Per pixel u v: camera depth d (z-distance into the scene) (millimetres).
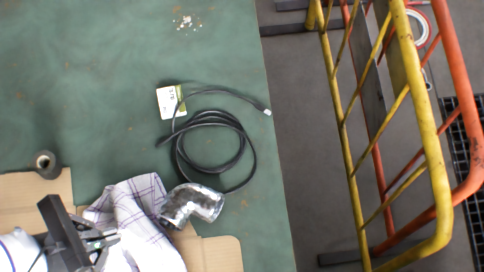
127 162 1236
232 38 1325
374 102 1521
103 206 1194
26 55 1315
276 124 2177
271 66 2249
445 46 1178
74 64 1307
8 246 857
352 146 2151
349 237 2048
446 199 1070
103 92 1285
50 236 886
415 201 2087
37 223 1192
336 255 2021
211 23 1337
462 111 1135
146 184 1199
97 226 1158
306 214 2074
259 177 1226
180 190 1157
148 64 1306
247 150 1244
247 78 1295
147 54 1313
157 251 1103
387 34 1635
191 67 1303
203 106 1275
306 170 2123
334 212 2076
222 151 1244
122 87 1289
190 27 1334
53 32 1333
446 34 1178
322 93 2215
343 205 2083
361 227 1792
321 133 2166
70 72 1301
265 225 1196
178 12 1347
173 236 1185
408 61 1159
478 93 2218
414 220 1530
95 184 1221
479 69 2249
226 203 1210
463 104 1132
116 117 1267
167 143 1249
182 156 1235
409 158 2136
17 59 1312
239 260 1171
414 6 2334
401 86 1575
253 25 1336
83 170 1231
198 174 1228
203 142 1250
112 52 1315
